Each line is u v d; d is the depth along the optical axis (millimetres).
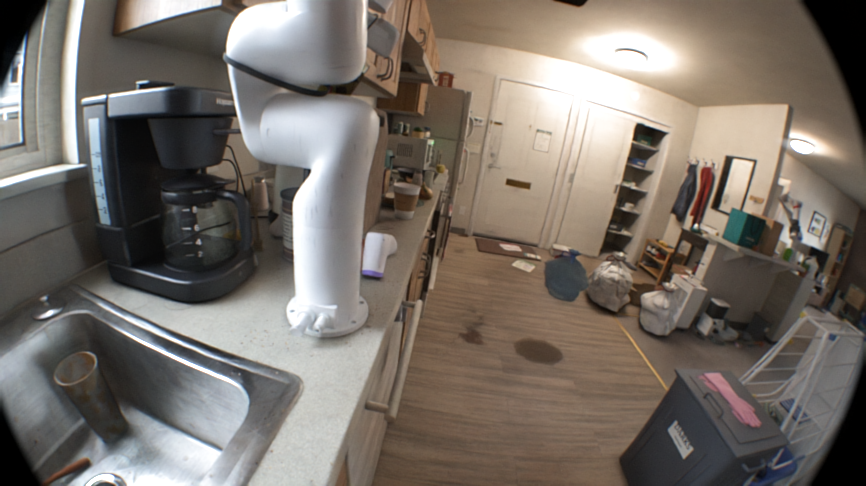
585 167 3456
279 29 229
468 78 3229
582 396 1456
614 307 2373
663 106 2989
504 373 1598
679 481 680
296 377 308
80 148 342
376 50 620
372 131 327
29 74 229
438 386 1455
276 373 307
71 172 320
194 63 562
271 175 1021
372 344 391
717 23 1157
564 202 3689
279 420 252
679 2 1163
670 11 1302
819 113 1272
